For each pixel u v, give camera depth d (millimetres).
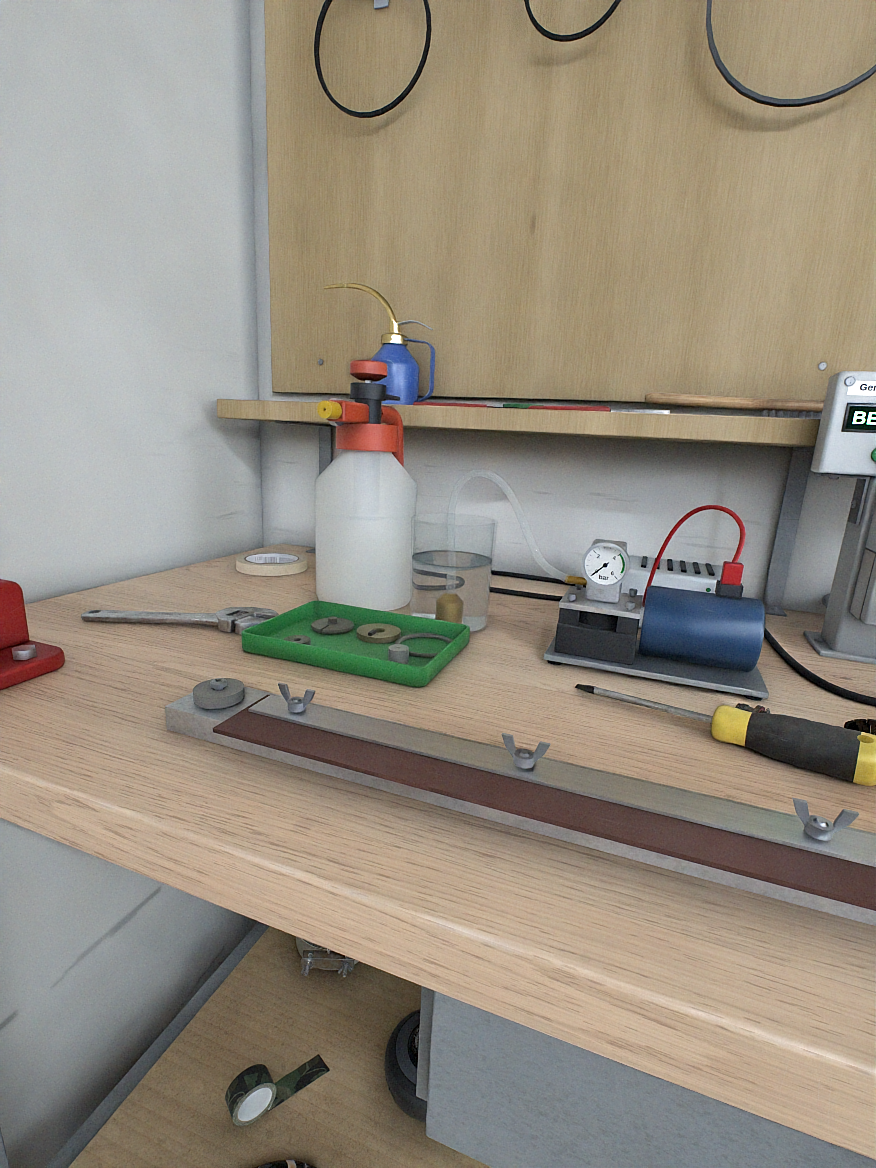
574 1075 278
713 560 822
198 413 898
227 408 871
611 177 745
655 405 804
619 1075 269
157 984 985
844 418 566
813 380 718
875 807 348
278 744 343
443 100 795
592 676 527
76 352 701
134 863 315
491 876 277
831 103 652
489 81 770
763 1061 209
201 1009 930
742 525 509
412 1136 774
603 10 707
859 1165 237
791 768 387
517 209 793
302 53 848
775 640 635
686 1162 267
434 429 914
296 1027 910
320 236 901
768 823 289
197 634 579
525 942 241
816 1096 205
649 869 287
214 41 825
